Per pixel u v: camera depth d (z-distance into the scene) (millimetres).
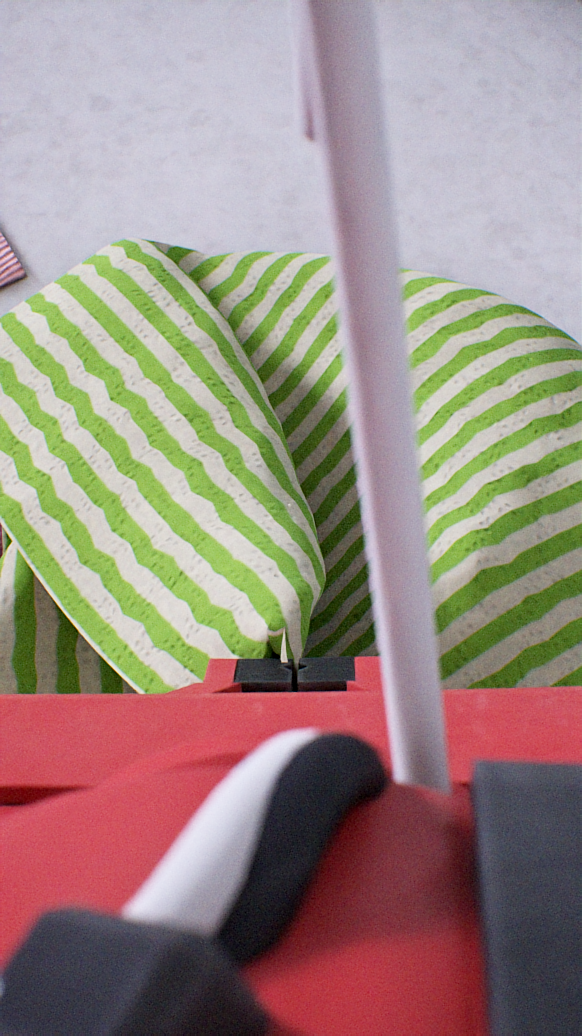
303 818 81
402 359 96
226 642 265
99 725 190
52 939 68
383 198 88
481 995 73
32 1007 64
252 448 316
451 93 434
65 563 309
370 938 77
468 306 364
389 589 105
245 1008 65
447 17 449
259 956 74
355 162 86
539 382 346
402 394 97
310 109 99
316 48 82
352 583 336
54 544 314
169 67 444
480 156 422
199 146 428
